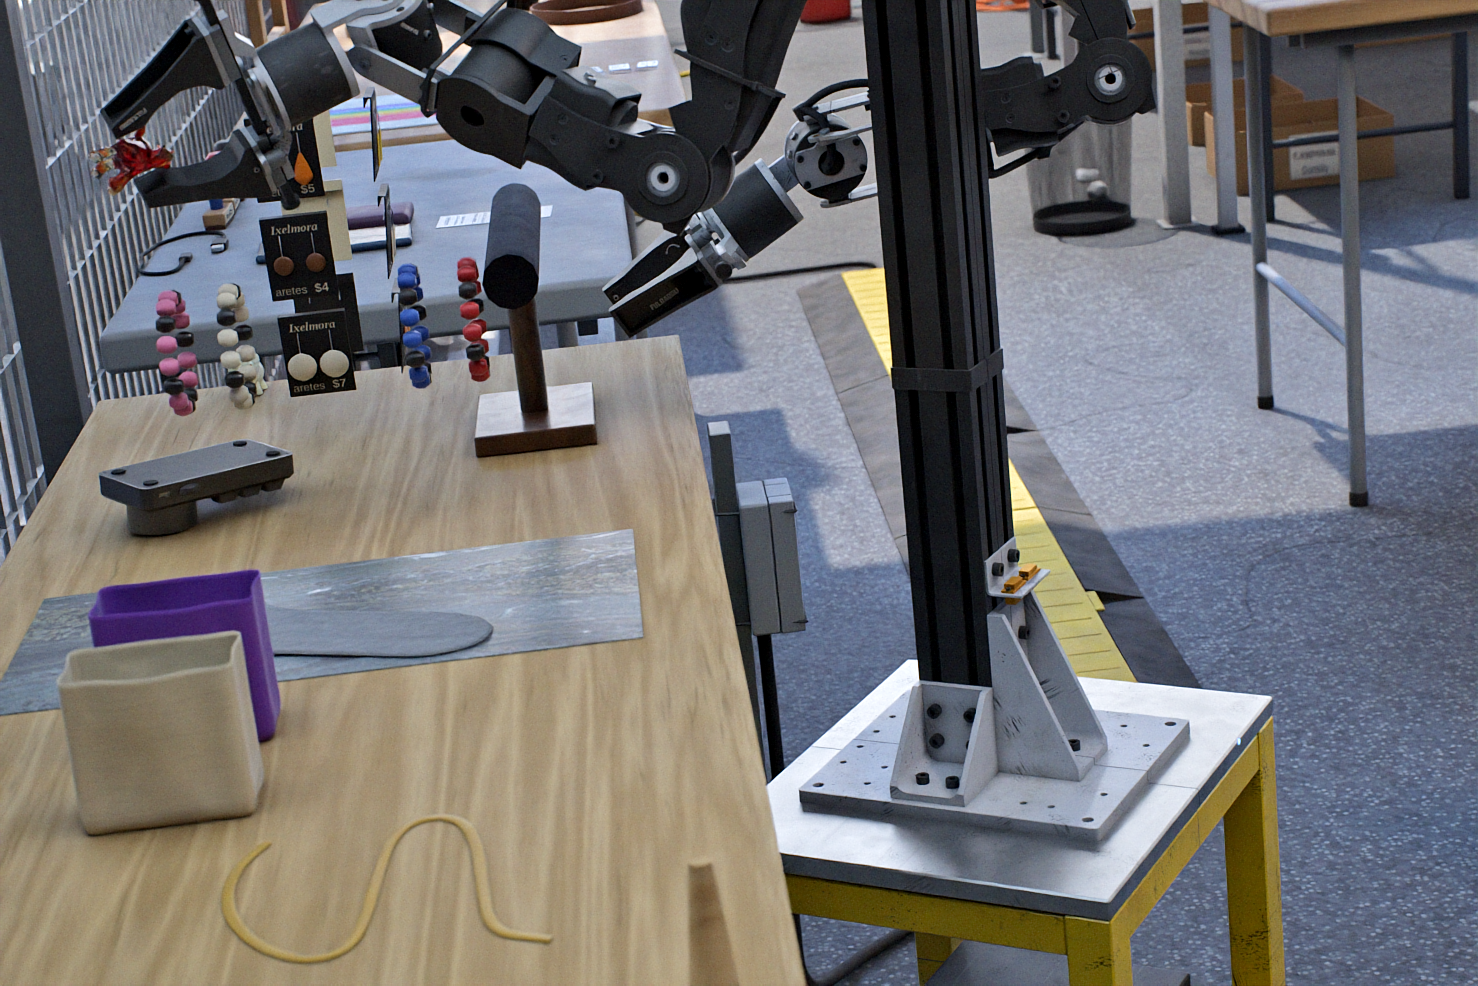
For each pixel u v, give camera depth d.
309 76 1.747
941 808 1.949
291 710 1.531
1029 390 4.672
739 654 1.544
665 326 5.363
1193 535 3.879
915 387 1.927
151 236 3.300
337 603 1.696
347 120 3.488
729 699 1.480
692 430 1.987
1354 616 3.520
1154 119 6.920
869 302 5.275
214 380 3.667
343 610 1.682
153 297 2.603
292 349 2.016
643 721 1.463
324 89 1.754
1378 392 4.456
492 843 1.332
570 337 3.234
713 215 1.979
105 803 1.384
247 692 1.413
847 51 8.515
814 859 1.914
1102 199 6.077
